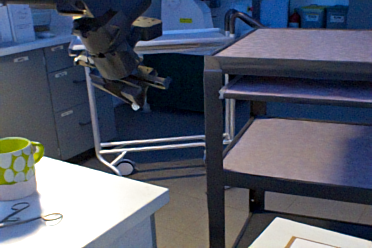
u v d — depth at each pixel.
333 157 1.503
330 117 3.765
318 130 1.736
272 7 4.951
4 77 2.406
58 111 2.767
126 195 0.849
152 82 0.709
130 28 0.673
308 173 1.400
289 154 1.537
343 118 3.733
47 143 2.727
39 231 0.744
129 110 4.107
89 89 2.433
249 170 1.433
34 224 0.765
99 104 3.032
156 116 3.927
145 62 3.854
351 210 2.395
